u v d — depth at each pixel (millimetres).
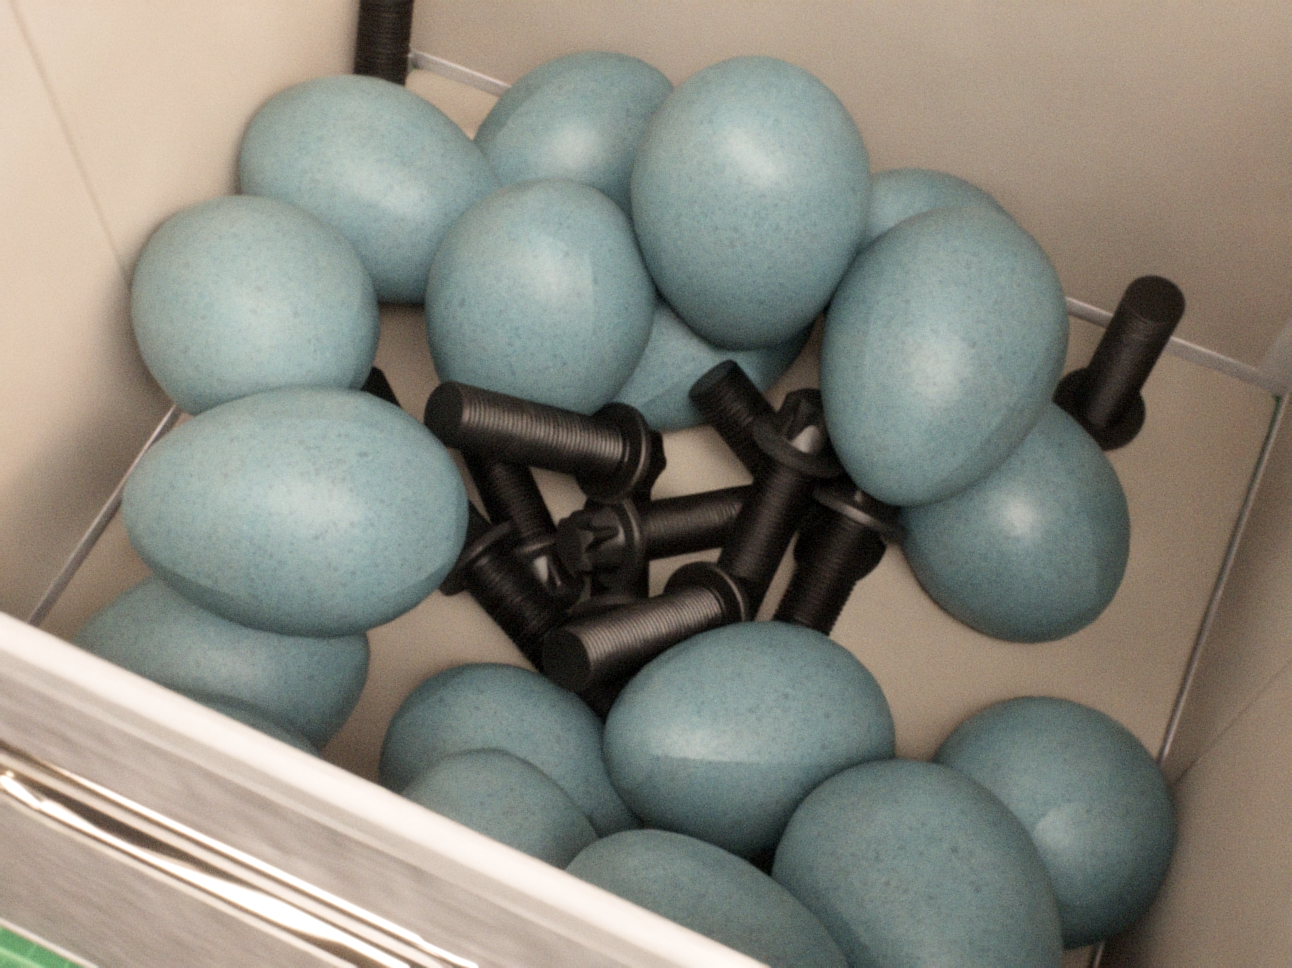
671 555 468
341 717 438
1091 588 446
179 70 433
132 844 236
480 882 157
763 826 404
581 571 456
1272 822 325
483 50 552
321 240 425
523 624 448
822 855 360
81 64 391
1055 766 392
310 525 380
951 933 340
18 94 373
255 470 382
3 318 403
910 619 485
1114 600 489
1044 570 441
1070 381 504
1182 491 506
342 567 384
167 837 208
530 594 449
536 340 427
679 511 466
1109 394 481
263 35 468
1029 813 389
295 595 387
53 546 470
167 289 417
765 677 405
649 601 435
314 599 387
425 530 393
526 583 451
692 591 447
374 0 504
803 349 524
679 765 397
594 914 152
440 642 478
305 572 383
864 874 351
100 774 200
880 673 478
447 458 406
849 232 419
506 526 452
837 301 428
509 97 501
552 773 404
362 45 511
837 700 409
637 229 431
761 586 467
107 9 393
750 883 329
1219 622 469
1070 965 443
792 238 409
